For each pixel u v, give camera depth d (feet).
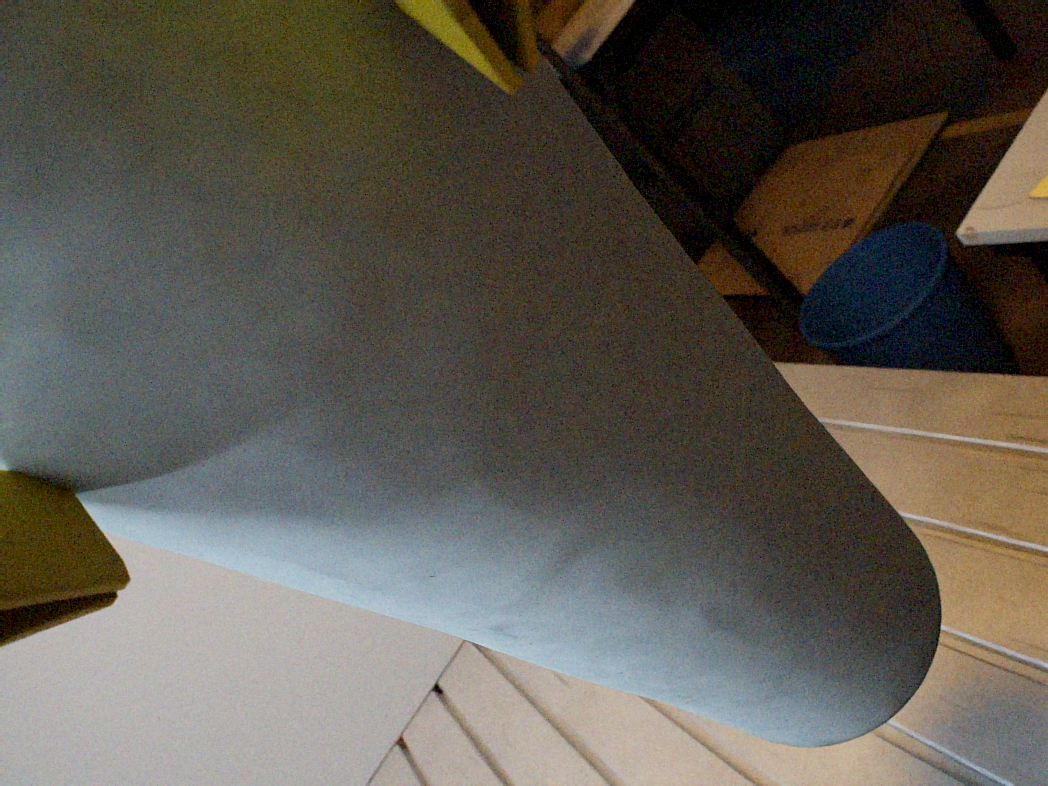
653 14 9.645
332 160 0.266
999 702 1.339
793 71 11.116
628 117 6.085
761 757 1.625
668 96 9.350
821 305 5.575
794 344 7.284
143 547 2.354
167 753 2.426
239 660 2.486
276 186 0.255
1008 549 1.538
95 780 2.352
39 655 2.270
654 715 1.911
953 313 4.813
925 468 1.756
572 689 2.190
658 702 1.982
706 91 9.508
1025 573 1.441
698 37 9.377
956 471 1.690
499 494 0.379
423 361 0.315
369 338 0.297
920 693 1.455
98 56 0.213
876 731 1.517
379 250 0.286
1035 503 1.509
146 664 2.383
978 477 1.640
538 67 0.372
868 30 10.106
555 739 2.120
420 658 2.714
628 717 1.970
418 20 0.264
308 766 2.597
